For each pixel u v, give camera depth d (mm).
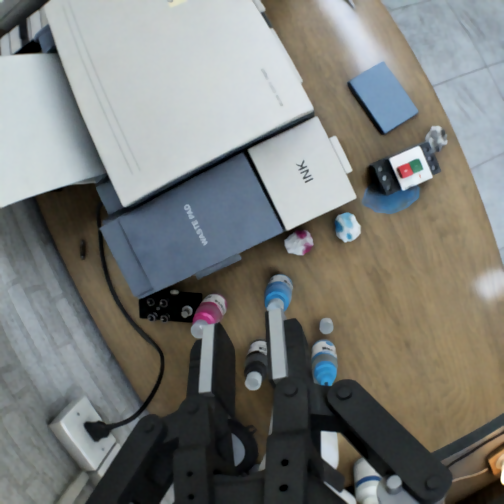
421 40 1230
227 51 443
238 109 454
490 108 1245
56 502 402
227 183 504
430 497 98
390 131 593
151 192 482
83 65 458
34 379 507
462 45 1211
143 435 148
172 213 517
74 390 580
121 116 466
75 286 709
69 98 520
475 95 1244
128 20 443
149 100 460
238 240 515
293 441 125
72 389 576
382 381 665
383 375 663
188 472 127
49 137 472
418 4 1199
